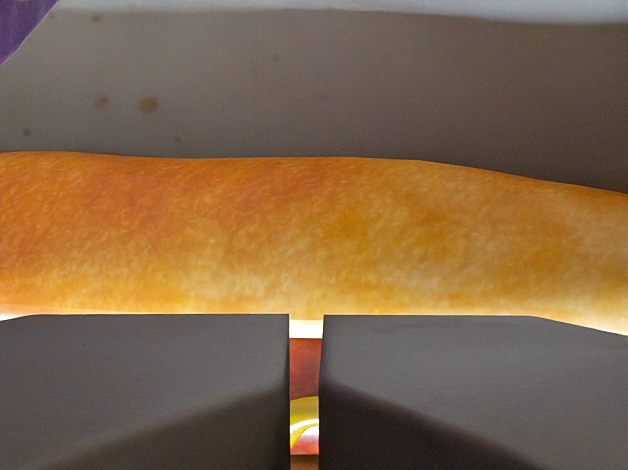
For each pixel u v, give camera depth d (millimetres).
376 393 69
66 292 268
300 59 288
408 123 290
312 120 293
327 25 285
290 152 297
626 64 278
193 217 268
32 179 279
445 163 292
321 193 267
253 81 292
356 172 270
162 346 82
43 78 299
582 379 73
